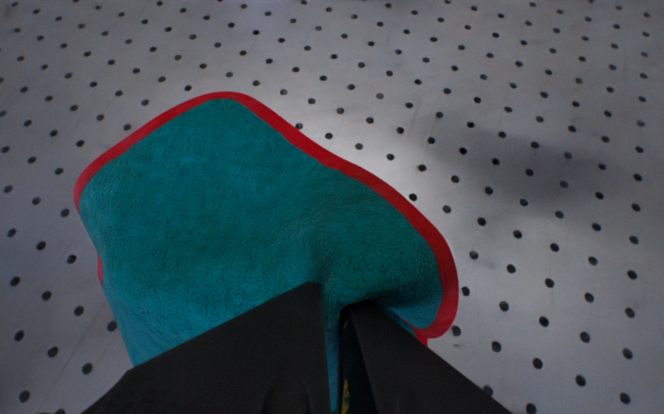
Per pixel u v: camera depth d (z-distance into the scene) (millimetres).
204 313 109
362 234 93
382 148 243
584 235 219
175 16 291
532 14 292
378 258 87
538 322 199
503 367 190
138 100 258
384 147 243
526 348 194
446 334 196
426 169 236
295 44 279
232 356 55
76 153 241
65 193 229
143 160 134
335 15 292
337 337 96
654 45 279
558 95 260
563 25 288
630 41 281
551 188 231
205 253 117
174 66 270
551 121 251
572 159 239
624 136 247
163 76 267
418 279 90
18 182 232
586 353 193
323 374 57
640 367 190
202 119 143
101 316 200
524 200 230
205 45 279
